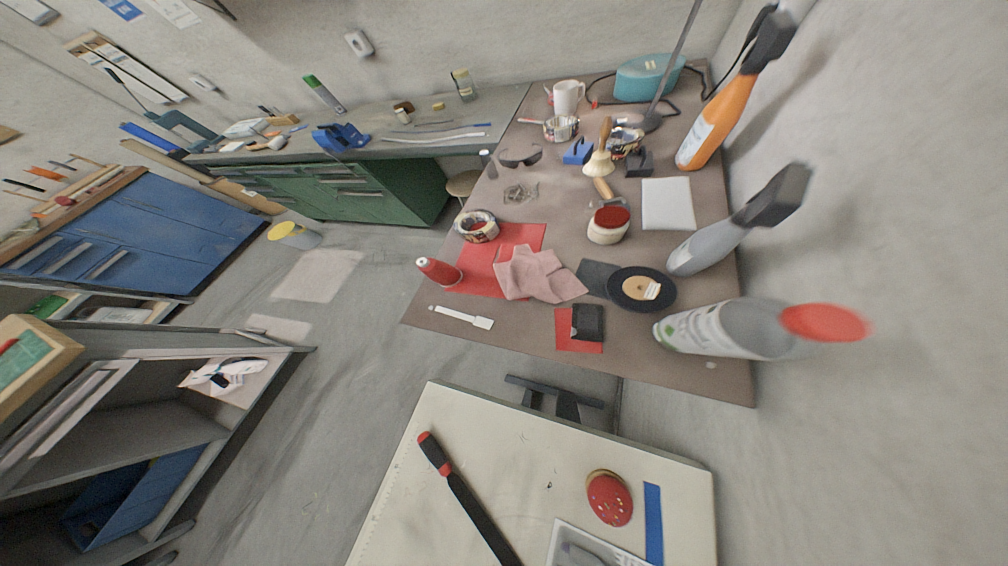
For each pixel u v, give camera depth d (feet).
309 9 2.952
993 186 0.568
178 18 3.401
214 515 3.713
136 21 3.585
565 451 1.355
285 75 3.962
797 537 0.813
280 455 3.976
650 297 1.287
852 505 0.693
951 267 0.605
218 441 3.841
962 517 0.515
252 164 4.629
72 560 2.929
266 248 7.309
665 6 2.296
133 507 3.209
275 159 3.928
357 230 6.797
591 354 1.258
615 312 1.346
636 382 2.747
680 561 1.066
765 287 1.183
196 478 3.604
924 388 0.606
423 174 4.975
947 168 0.650
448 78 3.432
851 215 0.864
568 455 1.343
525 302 1.499
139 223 5.553
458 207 6.372
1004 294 0.523
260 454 4.056
